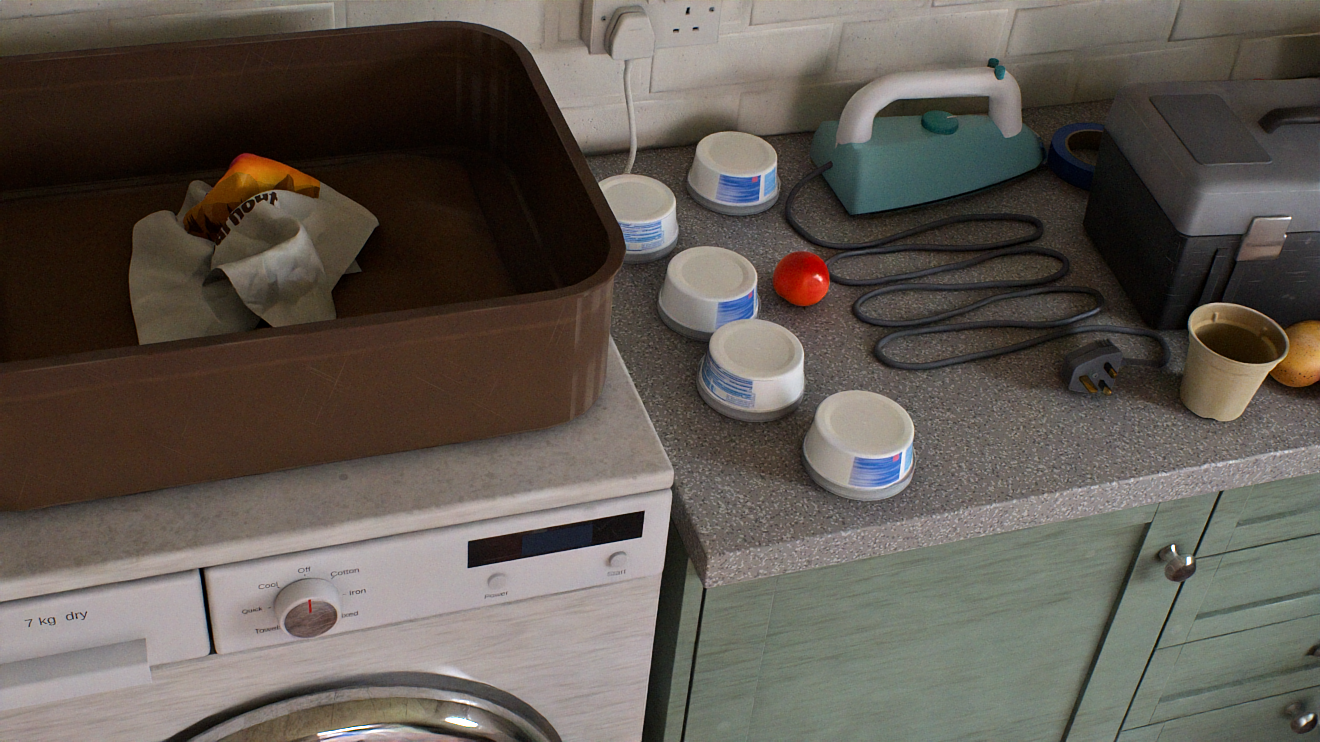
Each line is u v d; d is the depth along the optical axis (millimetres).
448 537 1291
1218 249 1597
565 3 1715
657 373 1558
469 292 1415
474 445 1331
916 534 1445
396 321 1209
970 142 1797
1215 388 1536
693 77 1823
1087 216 1786
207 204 1414
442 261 1447
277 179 1448
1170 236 1600
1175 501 1606
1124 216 1696
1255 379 1523
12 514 1235
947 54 1913
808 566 1427
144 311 1372
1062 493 1473
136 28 1586
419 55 1567
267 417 1240
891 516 1432
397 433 1291
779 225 1763
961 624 1643
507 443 1336
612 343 1446
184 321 1368
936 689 1706
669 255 1706
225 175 1425
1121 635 1734
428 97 1600
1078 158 1866
